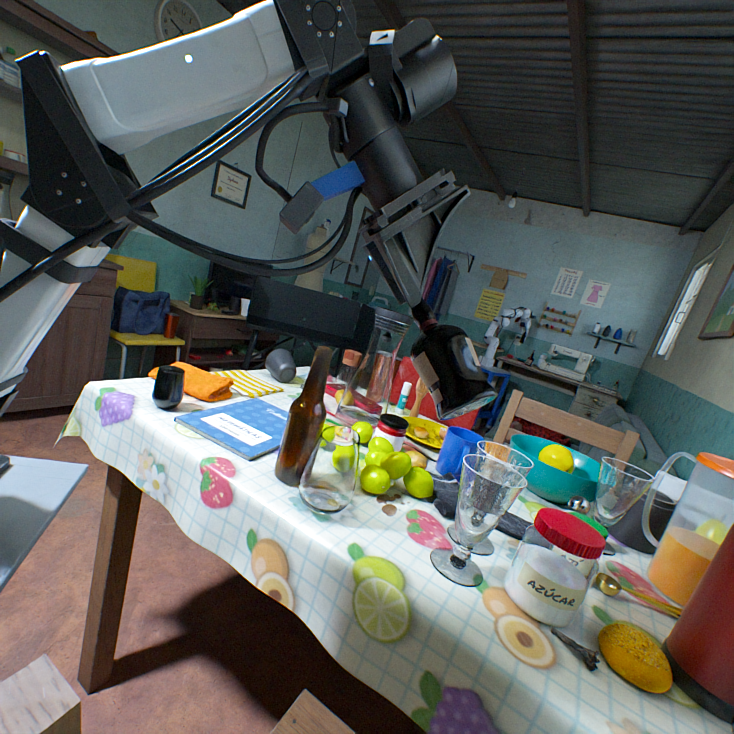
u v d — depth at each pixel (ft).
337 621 1.707
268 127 1.176
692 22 4.991
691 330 7.867
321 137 11.600
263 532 1.936
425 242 1.338
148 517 5.252
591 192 11.596
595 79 6.720
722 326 5.815
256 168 1.288
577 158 9.768
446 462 2.772
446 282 14.639
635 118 7.343
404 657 1.560
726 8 4.718
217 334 9.423
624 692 1.430
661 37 5.443
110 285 6.847
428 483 2.350
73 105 1.044
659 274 12.294
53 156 1.066
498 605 1.687
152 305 8.125
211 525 2.085
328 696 3.664
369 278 16.567
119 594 3.063
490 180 12.747
